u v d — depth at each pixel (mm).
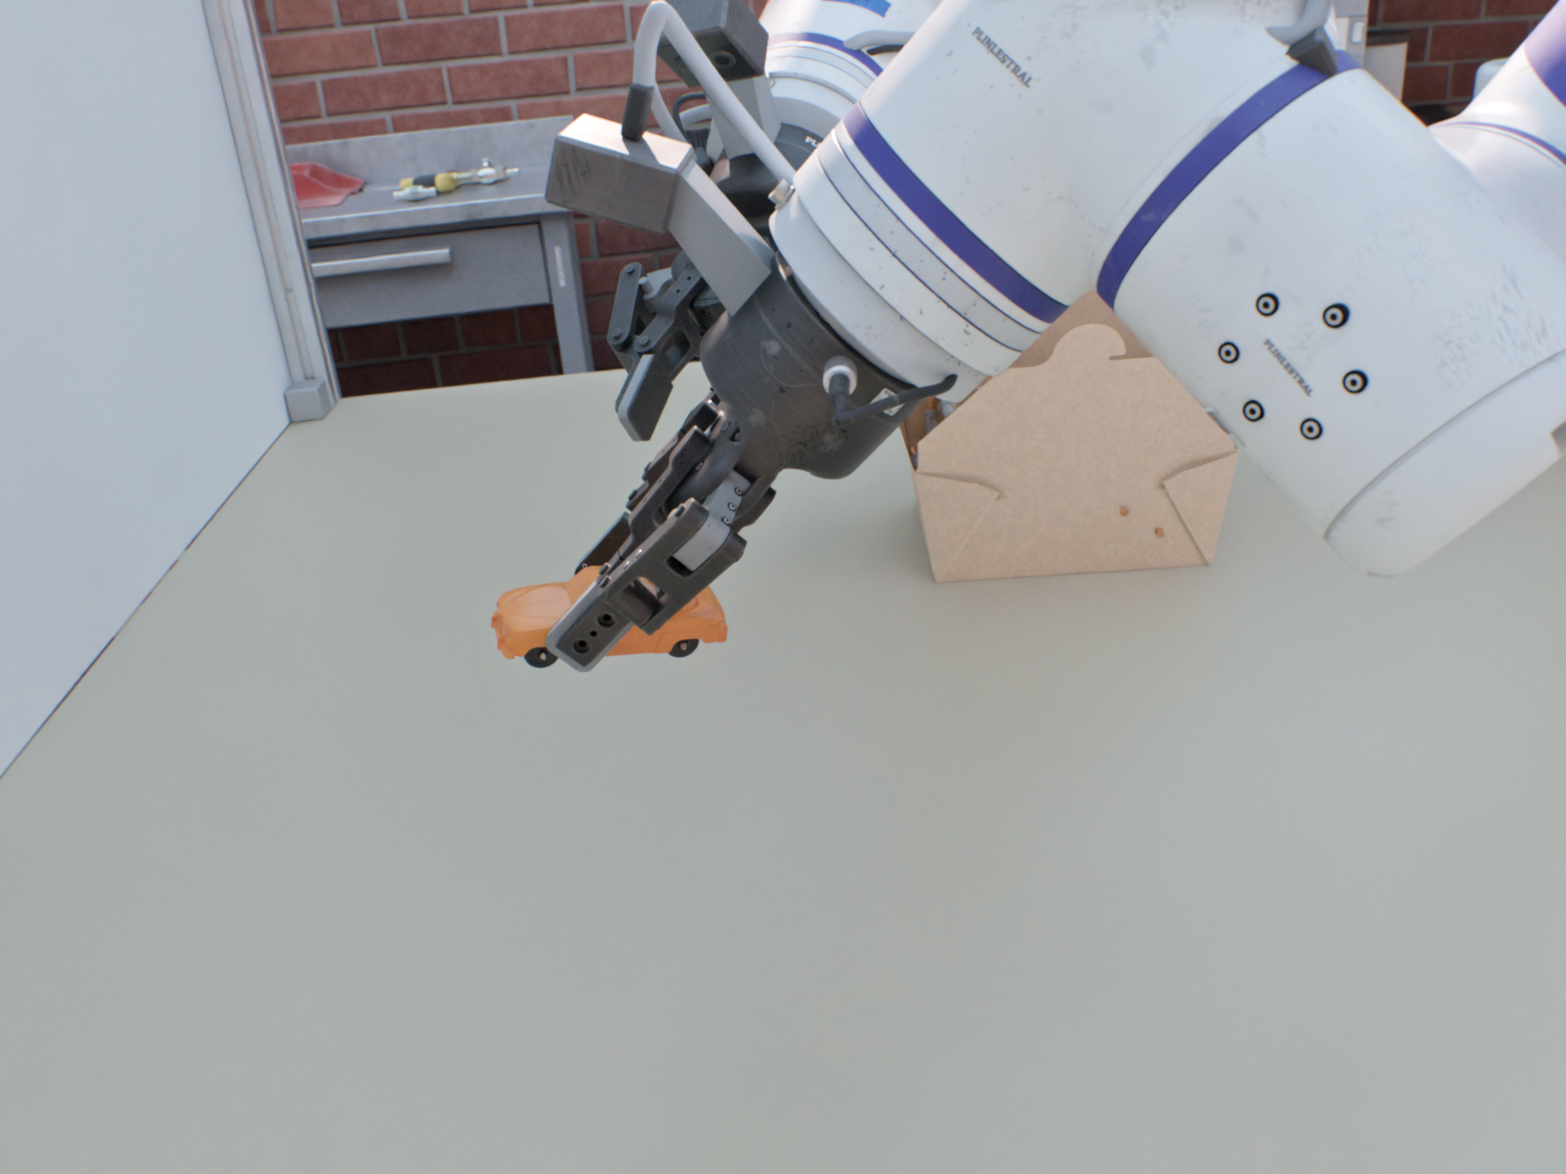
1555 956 537
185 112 1171
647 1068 523
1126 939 570
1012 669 793
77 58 961
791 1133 488
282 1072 535
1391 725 704
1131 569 904
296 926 621
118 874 670
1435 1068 489
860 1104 498
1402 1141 461
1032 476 860
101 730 810
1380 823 628
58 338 895
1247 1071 497
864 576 929
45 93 906
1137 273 372
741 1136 489
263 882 655
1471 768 662
